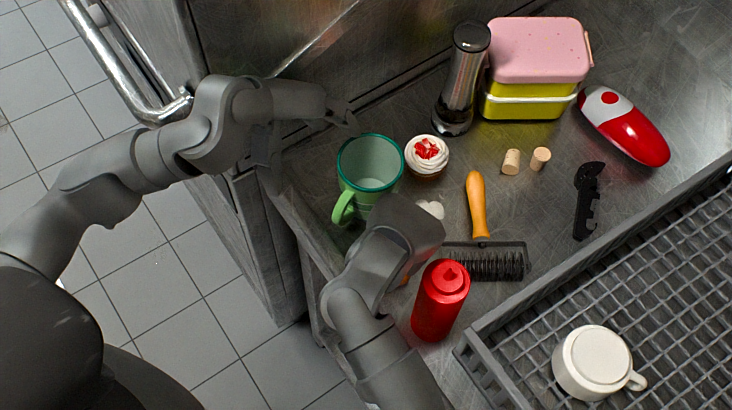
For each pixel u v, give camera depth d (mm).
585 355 799
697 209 963
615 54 1102
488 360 762
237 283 1812
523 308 881
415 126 1024
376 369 615
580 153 1013
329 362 1725
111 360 615
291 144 990
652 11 1131
